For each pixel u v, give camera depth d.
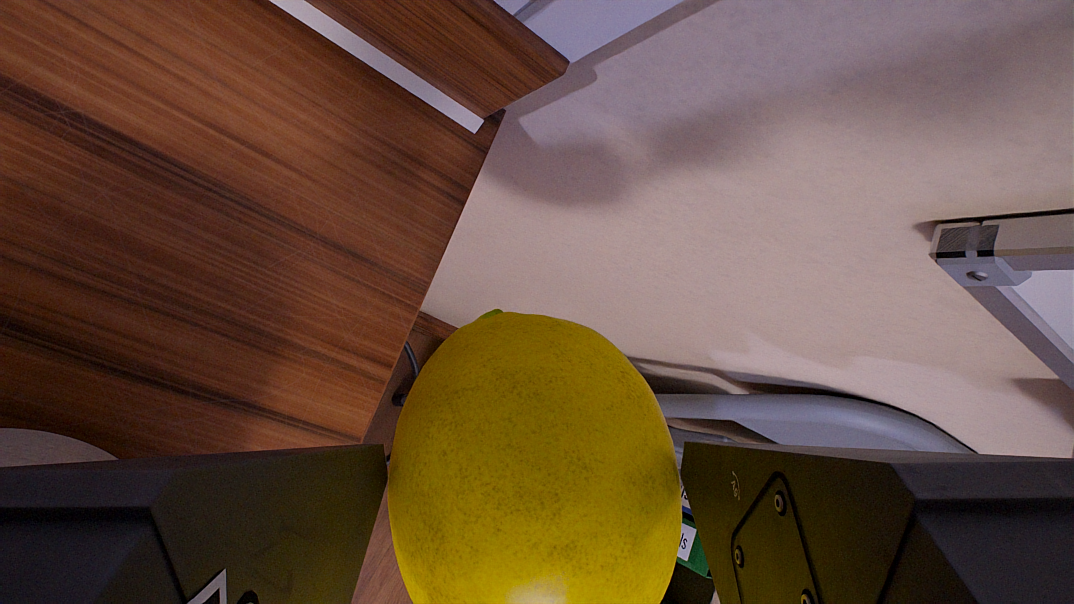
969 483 0.061
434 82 0.213
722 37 0.157
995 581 0.053
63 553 0.056
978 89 0.142
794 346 0.395
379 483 0.146
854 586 0.071
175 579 0.063
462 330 0.164
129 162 0.175
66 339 0.168
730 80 0.172
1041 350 0.230
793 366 0.443
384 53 0.206
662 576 0.140
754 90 0.172
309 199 0.200
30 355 0.164
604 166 0.253
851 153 0.183
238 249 0.189
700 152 0.214
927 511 0.060
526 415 0.136
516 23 0.170
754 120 0.185
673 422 1.178
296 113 0.197
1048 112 0.141
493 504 0.129
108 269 0.173
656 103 0.196
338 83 0.204
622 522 0.131
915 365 0.341
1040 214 0.177
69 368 0.168
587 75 0.196
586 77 0.197
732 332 0.418
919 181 0.183
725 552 0.119
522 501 0.128
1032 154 0.155
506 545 0.127
